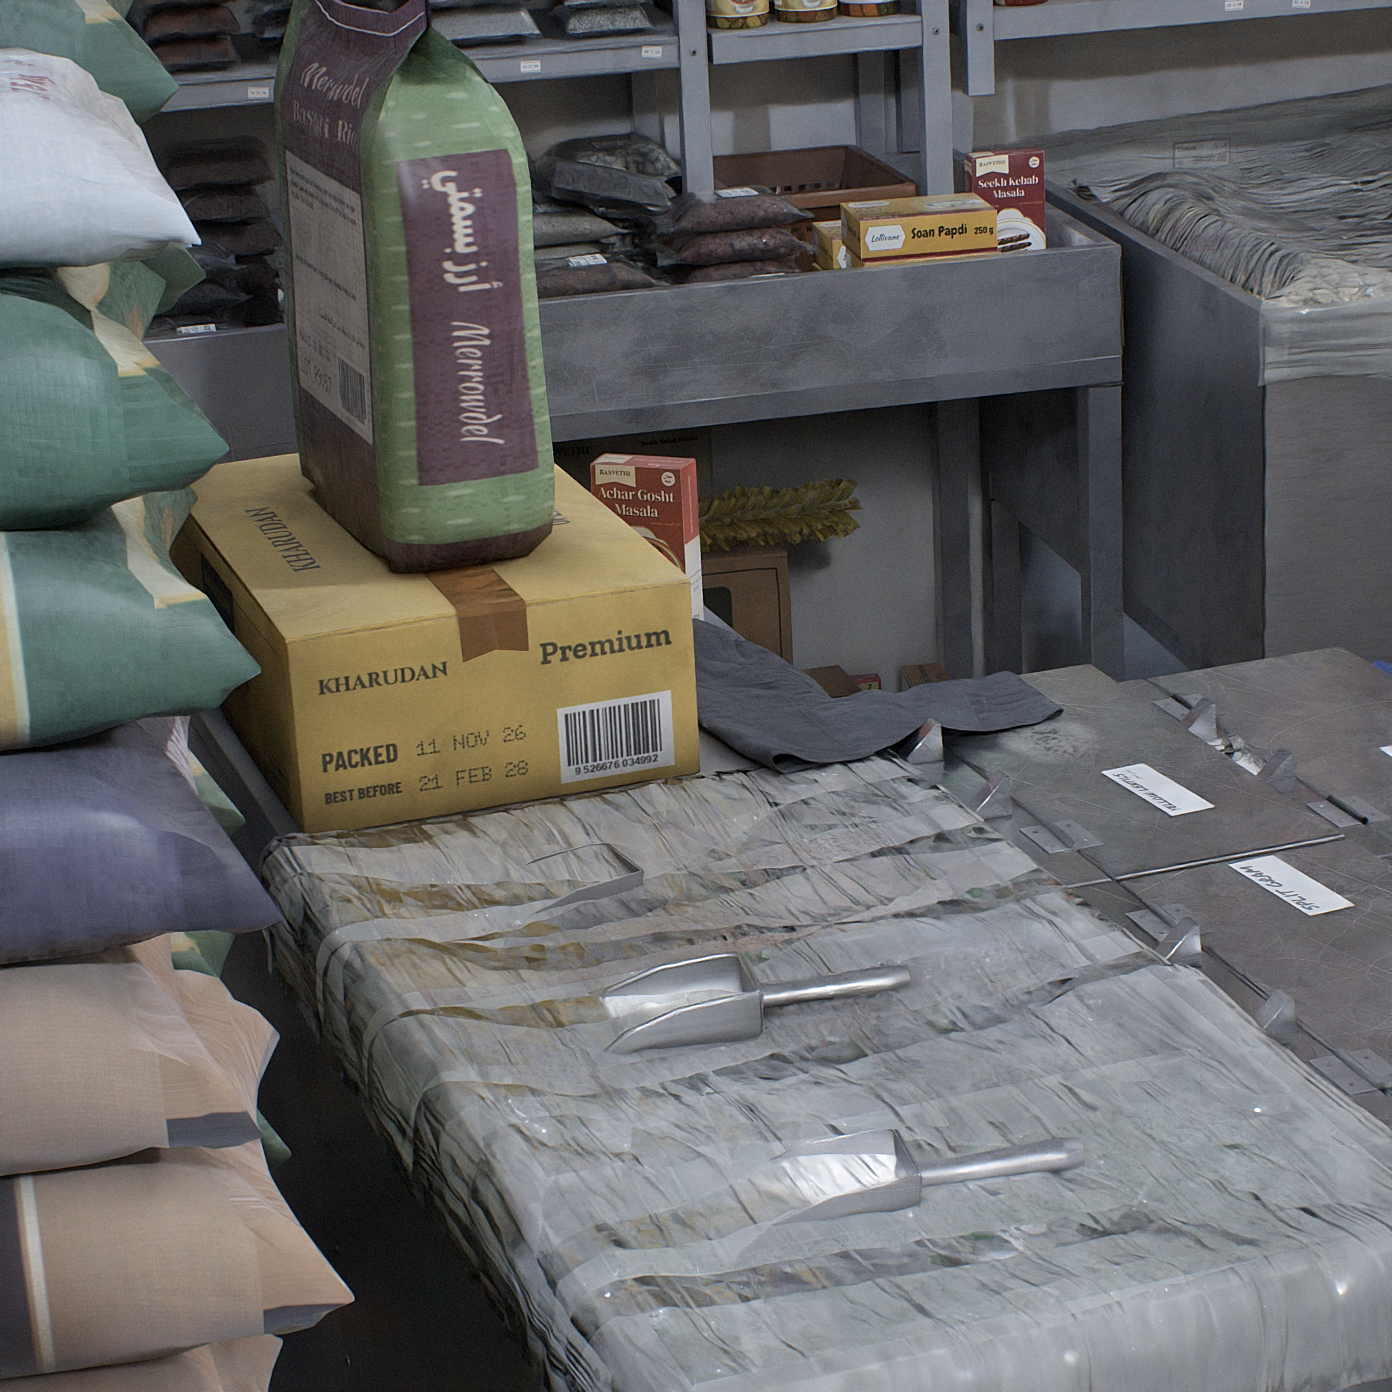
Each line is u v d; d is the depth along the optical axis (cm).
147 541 159.6
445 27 390.4
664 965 218.8
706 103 394.8
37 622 149.7
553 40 394.3
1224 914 227.1
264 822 251.8
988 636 454.0
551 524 256.0
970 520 452.2
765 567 415.7
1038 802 247.5
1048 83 436.1
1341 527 353.1
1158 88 439.4
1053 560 456.5
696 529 283.5
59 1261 158.6
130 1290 159.5
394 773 246.3
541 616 246.4
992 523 446.6
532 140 424.4
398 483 249.0
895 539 450.8
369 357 249.7
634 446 420.7
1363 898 228.4
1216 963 219.8
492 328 247.1
